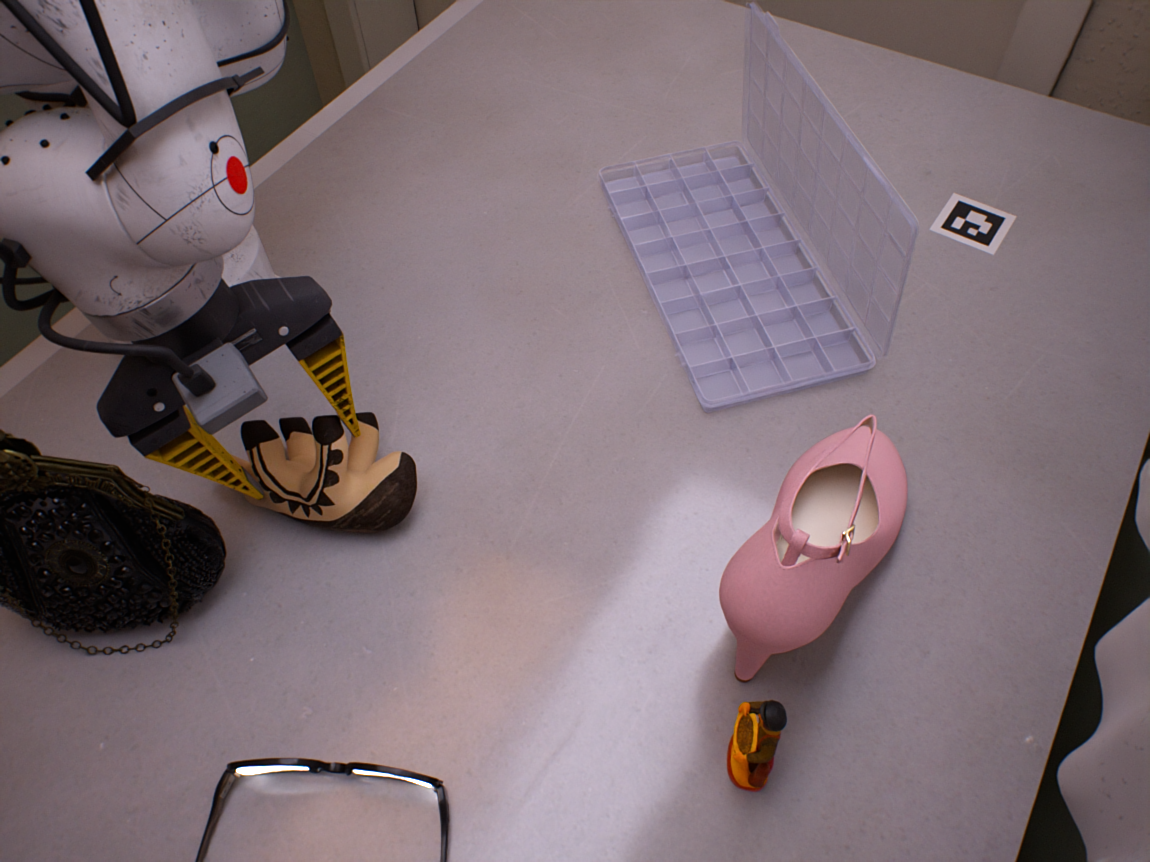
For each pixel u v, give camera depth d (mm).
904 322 771
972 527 656
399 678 600
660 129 930
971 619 615
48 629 626
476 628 619
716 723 578
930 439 701
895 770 559
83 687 601
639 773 562
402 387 742
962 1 1192
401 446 708
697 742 572
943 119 929
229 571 649
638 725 579
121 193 410
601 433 711
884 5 1251
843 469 664
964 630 611
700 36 1025
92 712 591
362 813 552
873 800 550
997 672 594
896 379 736
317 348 567
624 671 600
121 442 716
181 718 588
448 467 696
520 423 718
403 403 732
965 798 549
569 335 771
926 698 585
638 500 675
